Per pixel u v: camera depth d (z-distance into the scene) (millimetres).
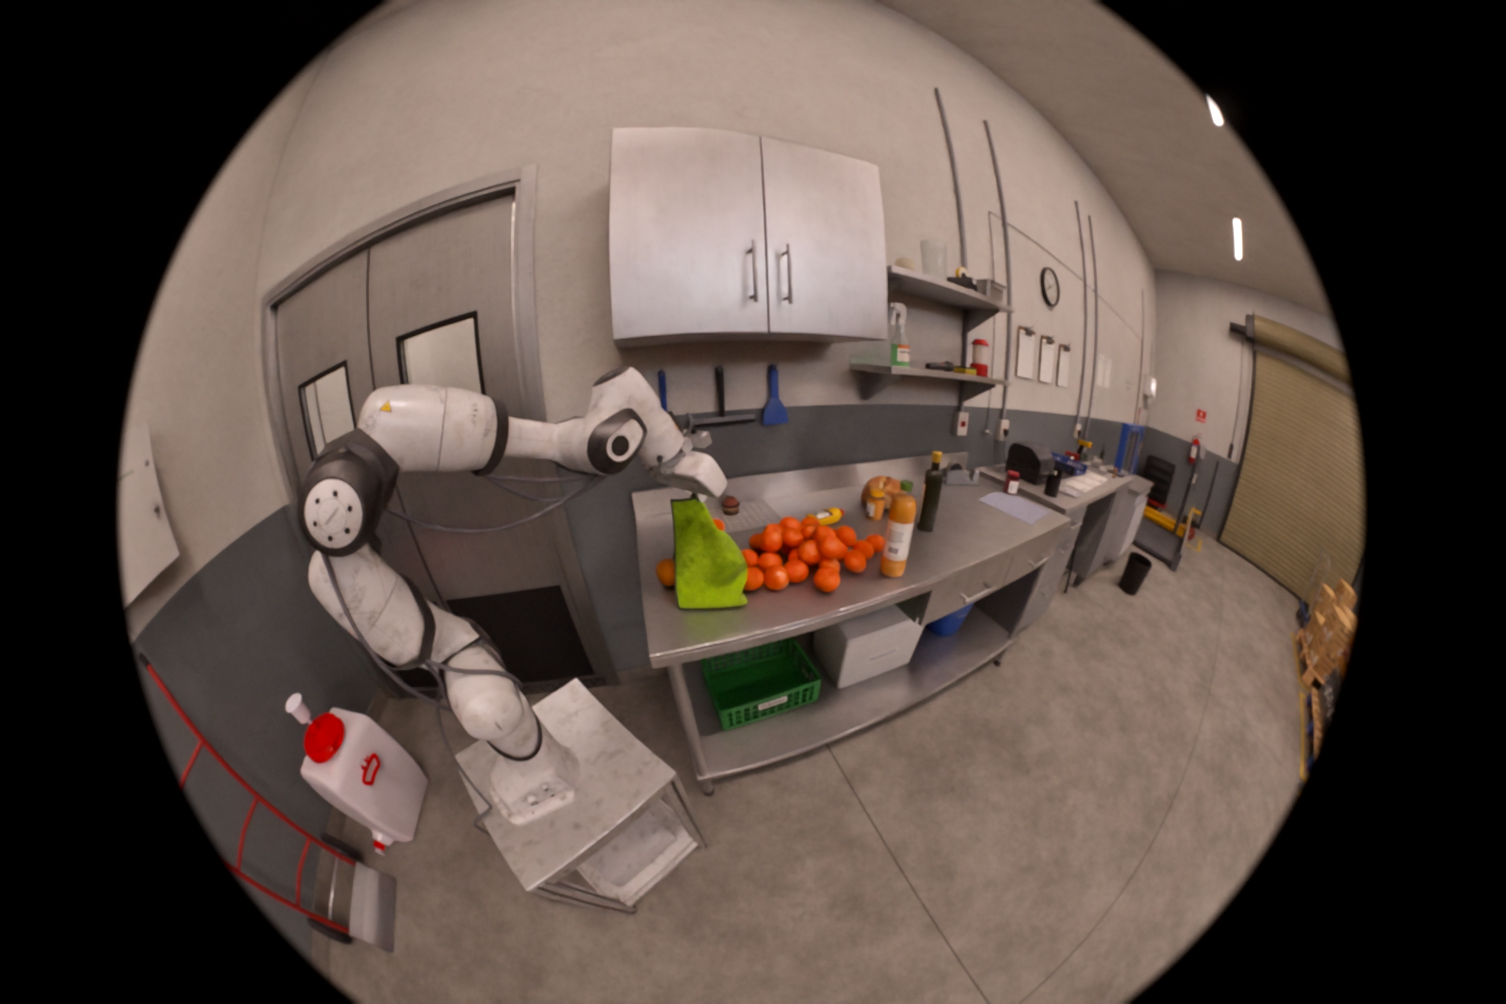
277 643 499
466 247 729
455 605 1202
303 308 468
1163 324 2194
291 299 407
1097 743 847
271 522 578
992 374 1539
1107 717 937
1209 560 1631
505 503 1140
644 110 654
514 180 646
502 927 406
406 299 712
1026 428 1802
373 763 585
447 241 687
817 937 523
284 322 428
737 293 778
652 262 688
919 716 1310
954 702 1338
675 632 714
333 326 592
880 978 333
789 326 850
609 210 598
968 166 991
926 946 400
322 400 908
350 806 375
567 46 373
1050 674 1319
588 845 412
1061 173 1063
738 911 634
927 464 1567
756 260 717
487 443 352
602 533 1265
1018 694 1275
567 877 677
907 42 538
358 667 1018
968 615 1616
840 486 1456
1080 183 1122
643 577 904
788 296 780
